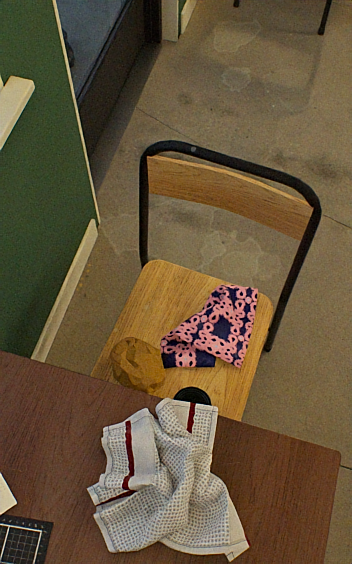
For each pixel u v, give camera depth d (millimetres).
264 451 929
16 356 998
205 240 1968
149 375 1206
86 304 1855
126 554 860
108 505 887
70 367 1759
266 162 2122
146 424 917
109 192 2054
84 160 1672
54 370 987
